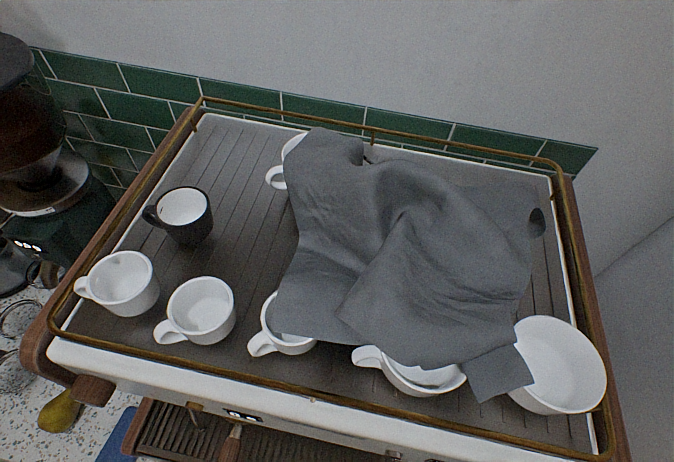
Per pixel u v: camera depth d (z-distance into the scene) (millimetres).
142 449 622
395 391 378
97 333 395
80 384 404
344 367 390
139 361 384
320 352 398
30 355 383
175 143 561
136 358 386
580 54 508
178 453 622
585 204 716
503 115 603
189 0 558
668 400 626
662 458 615
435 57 551
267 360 390
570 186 555
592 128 590
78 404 729
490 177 563
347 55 576
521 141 624
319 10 531
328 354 397
